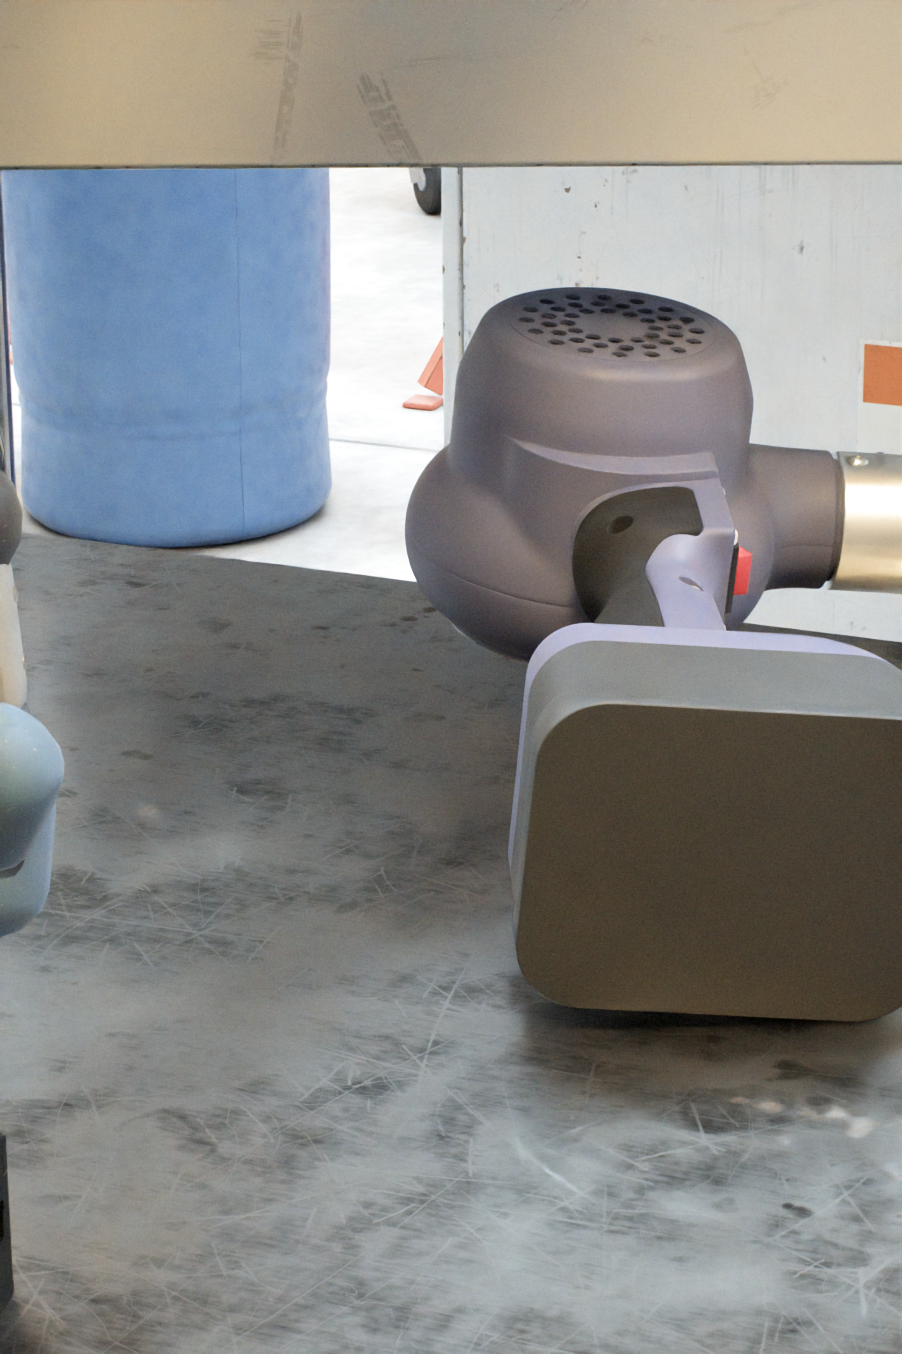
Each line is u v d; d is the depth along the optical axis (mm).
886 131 876
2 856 446
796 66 872
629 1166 708
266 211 4058
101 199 4019
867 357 2363
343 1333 651
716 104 875
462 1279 669
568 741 735
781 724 736
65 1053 756
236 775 898
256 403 4122
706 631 770
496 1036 762
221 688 954
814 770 740
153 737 922
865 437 2380
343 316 5110
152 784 893
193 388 4086
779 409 2398
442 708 939
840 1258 674
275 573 1040
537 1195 698
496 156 879
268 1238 683
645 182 2385
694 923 753
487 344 910
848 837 747
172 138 879
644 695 737
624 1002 760
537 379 897
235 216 4038
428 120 877
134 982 788
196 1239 683
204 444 4116
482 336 914
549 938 753
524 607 904
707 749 737
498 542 905
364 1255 677
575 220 2412
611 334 914
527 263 2434
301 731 925
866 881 751
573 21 869
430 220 5636
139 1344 648
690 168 2370
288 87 875
